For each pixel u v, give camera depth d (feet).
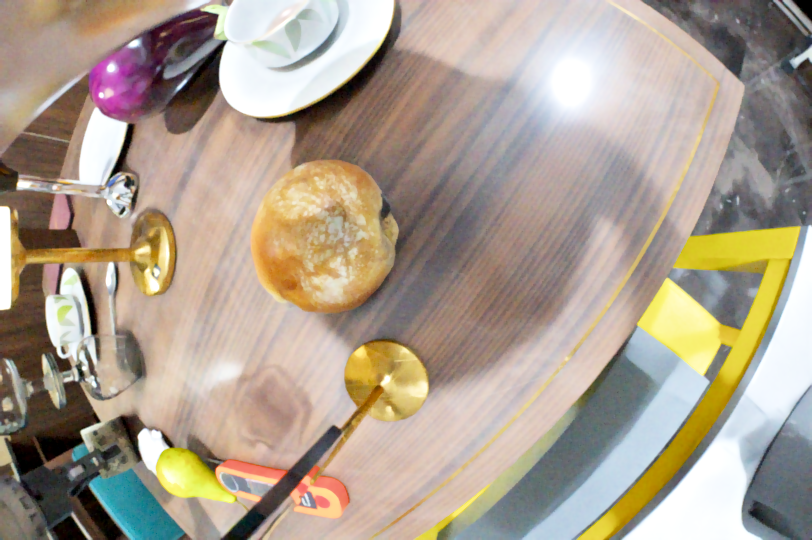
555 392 0.609
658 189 0.516
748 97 1.825
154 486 1.120
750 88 1.782
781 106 1.599
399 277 0.686
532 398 0.624
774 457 0.411
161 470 0.739
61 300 1.017
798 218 1.726
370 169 0.687
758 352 0.519
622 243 0.552
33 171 1.730
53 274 1.270
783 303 0.468
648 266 0.537
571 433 1.877
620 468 1.767
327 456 0.323
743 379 0.541
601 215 0.561
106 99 0.518
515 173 0.605
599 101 0.535
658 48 0.465
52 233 1.006
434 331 0.674
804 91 1.305
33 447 2.043
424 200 0.660
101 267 1.068
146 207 0.927
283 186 0.558
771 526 0.302
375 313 0.707
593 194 0.562
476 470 0.667
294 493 0.236
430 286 0.670
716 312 2.281
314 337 0.754
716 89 0.425
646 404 1.708
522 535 2.001
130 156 0.961
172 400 0.956
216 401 0.878
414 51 0.637
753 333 0.572
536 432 0.624
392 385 0.665
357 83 0.681
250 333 0.810
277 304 0.777
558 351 0.604
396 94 0.658
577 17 0.518
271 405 0.809
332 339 0.741
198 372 0.891
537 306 0.612
